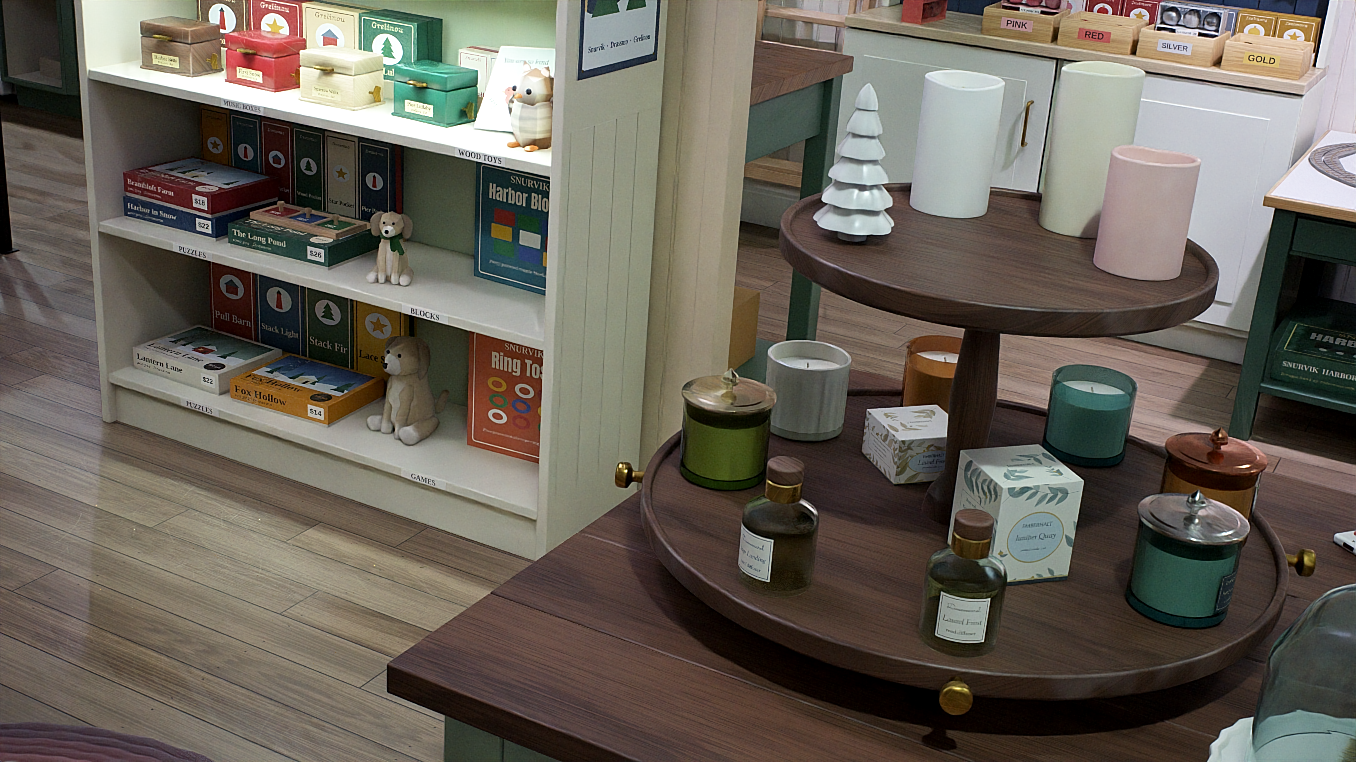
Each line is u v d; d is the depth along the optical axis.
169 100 3.591
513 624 1.437
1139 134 4.424
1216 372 4.462
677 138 3.150
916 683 1.297
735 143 3.116
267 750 2.551
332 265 3.295
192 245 3.385
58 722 2.583
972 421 1.511
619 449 3.311
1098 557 1.498
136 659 2.768
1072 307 1.294
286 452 3.440
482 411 3.345
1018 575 1.433
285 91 3.294
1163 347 4.627
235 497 3.360
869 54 4.740
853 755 1.284
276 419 3.447
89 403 3.758
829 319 4.661
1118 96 1.466
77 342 4.108
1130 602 1.412
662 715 1.319
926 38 5.024
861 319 4.680
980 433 1.517
